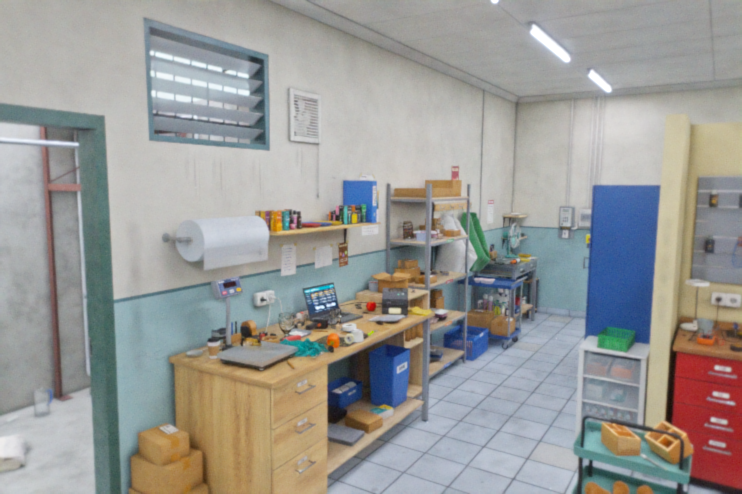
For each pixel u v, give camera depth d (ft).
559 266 25.041
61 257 15.090
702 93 21.611
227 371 9.142
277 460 8.919
